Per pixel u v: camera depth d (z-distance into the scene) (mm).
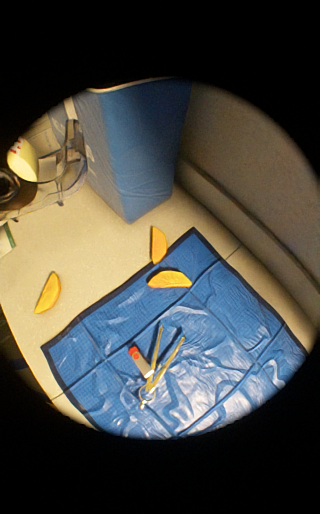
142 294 361
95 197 455
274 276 386
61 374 294
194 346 326
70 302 350
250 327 342
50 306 335
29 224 418
